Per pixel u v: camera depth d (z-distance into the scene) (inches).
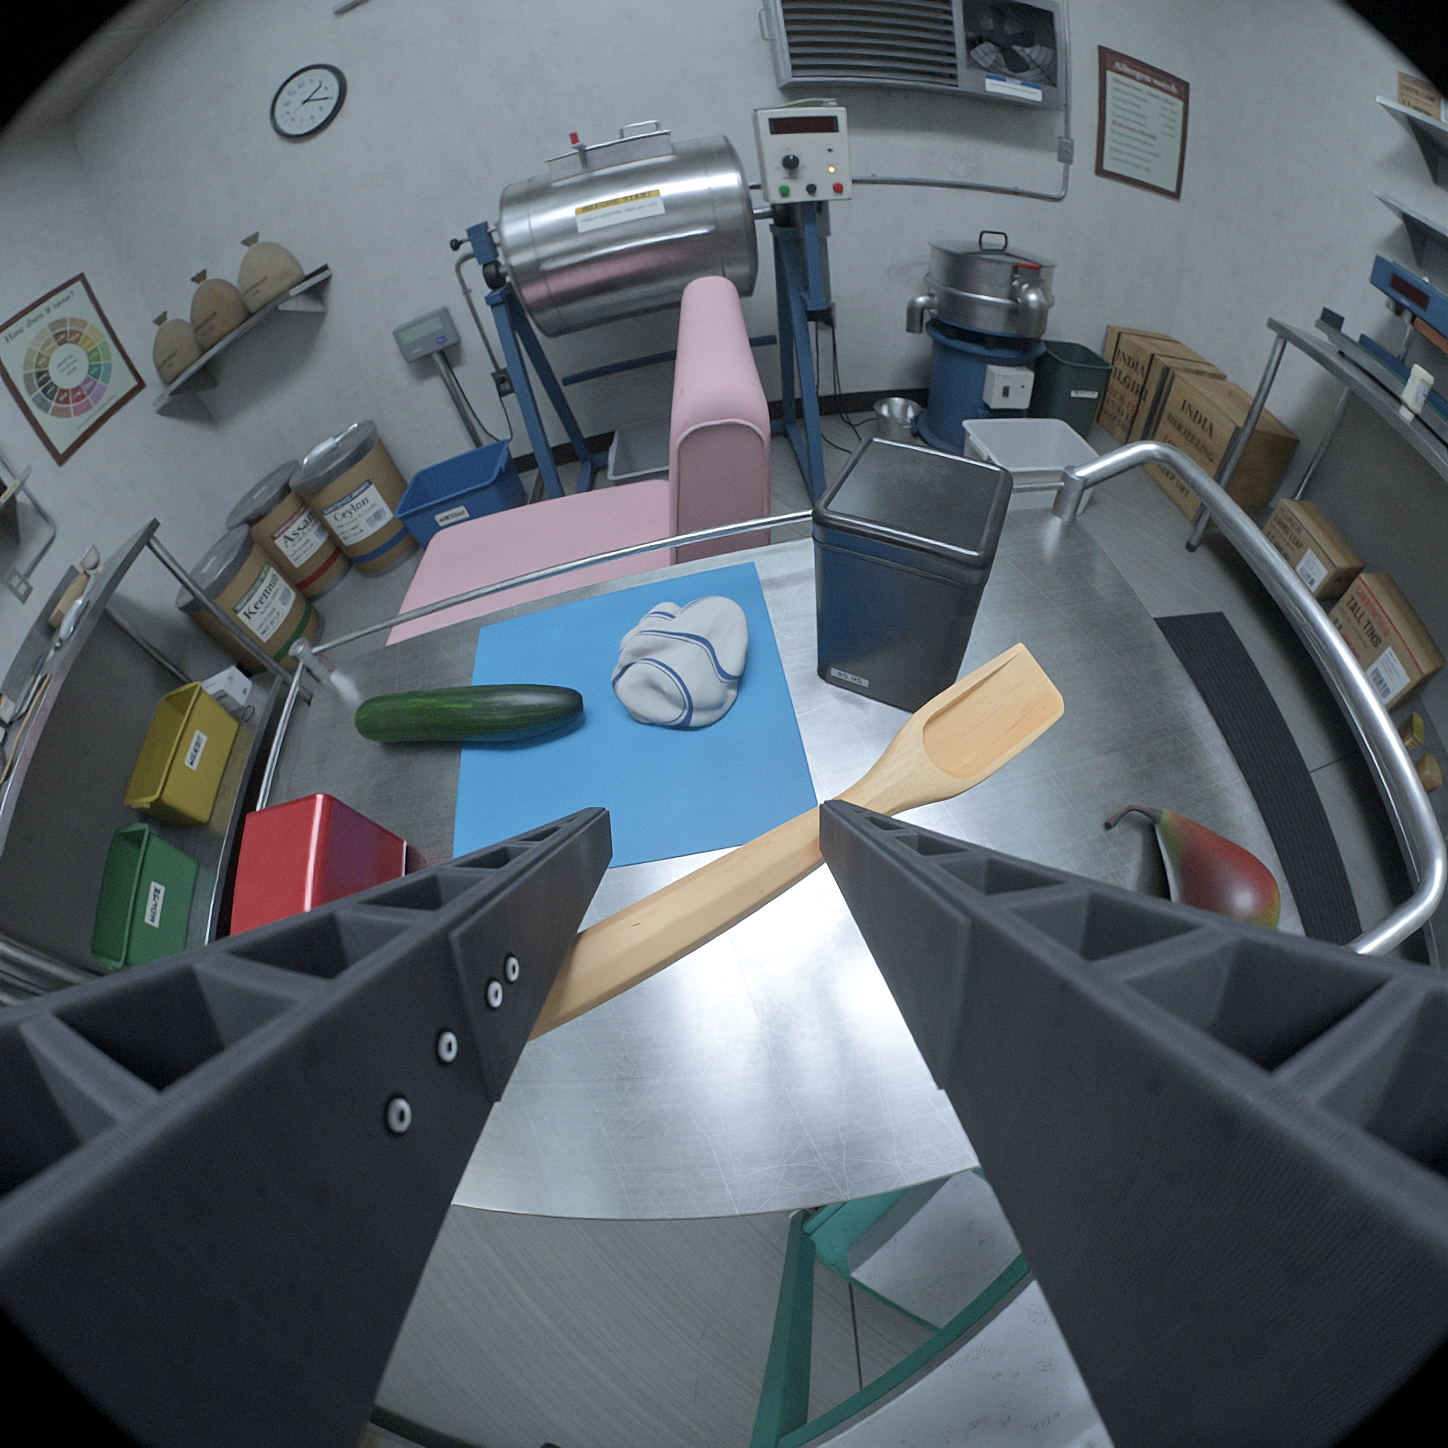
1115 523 59.72
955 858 2.36
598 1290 25.60
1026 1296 6.36
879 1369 19.36
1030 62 22.88
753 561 15.94
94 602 26.22
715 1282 25.83
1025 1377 4.78
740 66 31.38
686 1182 7.92
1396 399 19.30
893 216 50.60
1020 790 11.22
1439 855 4.84
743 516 21.82
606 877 11.52
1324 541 36.53
